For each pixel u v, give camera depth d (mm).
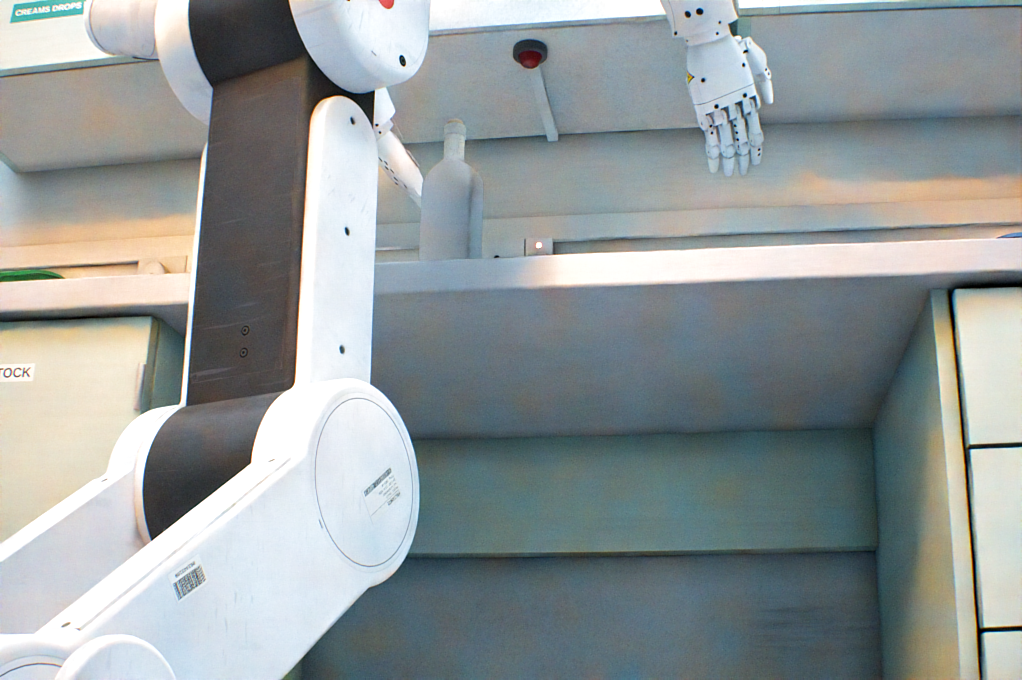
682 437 1742
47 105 1890
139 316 1322
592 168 1943
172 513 922
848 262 1200
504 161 1970
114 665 654
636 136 1950
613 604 1721
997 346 1171
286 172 1001
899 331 1338
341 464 910
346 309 1003
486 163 1974
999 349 1170
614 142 1952
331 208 1005
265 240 993
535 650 1716
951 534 1140
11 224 2078
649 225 1884
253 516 815
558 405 1625
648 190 1916
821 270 1202
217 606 771
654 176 1923
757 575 1704
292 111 1016
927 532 1270
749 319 1312
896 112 1872
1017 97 1814
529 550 1723
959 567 1129
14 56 1795
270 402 926
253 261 993
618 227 1891
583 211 1921
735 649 1675
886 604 1584
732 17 1426
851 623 1662
